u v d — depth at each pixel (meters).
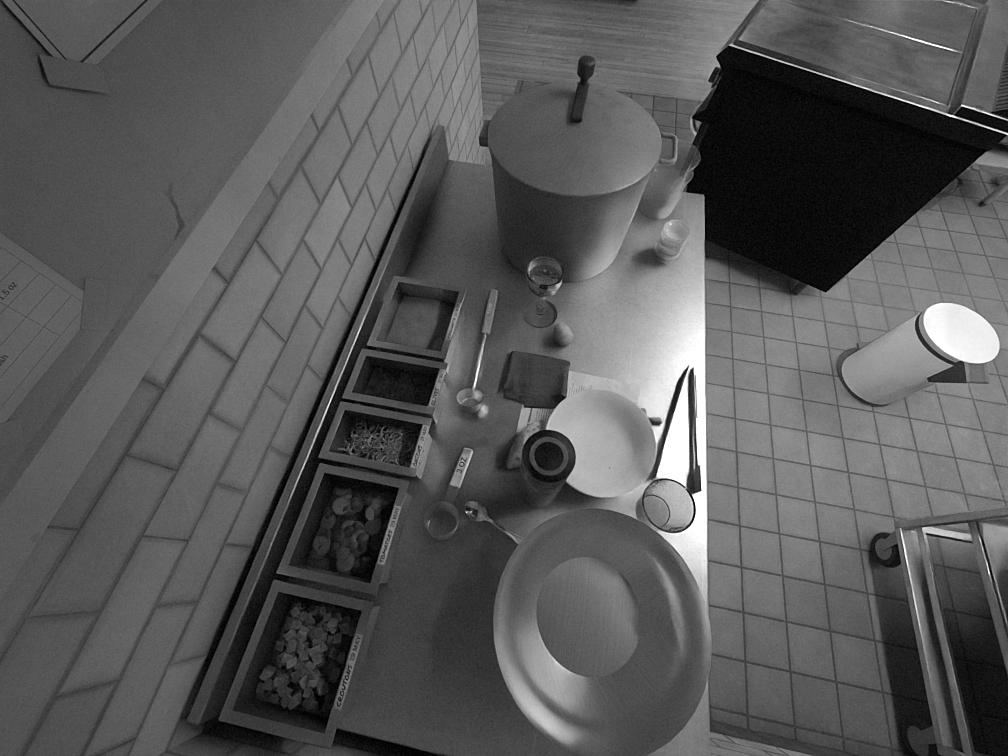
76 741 0.437
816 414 1.833
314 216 0.683
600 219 0.819
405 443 0.771
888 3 1.568
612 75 2.923
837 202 1.639
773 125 1.559
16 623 0.364
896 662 1.440
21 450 0.345
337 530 0.706
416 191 1.002
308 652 0.622
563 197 0.757
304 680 0.611
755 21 1.508
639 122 0.826
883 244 2.261
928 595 1.368
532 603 0.706
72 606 0.409
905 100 1.307
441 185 1.151
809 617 1.497
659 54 3.038
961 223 2.330
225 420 0.567
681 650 0.646
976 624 1.490
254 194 0.538
